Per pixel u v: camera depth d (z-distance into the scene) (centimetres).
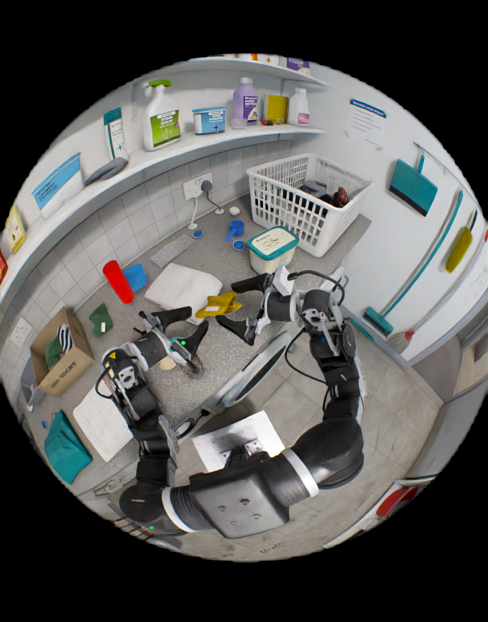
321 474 19.5
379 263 116.5
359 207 88.1
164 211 76.6
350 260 134.3
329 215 61.6
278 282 35.0
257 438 83.5
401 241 93.7
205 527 14.8
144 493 18.7
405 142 47.9
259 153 89.5
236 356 60.5
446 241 65.9
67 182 27.0
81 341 53.6
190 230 88.6
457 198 42.1
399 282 111.3
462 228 50.2
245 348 61.8
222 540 68.8
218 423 128.5
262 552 56.6
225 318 43.9
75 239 51.1
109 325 62.5
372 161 74.1
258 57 21.5
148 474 24.9
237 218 93.2
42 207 24.3
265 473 21.3
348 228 93.9
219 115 41.8
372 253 116.4
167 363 54.0
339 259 81.5
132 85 19.3
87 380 52.9
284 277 35.8
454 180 35.7
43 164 19.1
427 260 79.9
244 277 75.0
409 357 135.3
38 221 29.8
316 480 19.1
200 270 76.4
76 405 47.4
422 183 54.5
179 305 62.8
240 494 17.0
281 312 40.1
